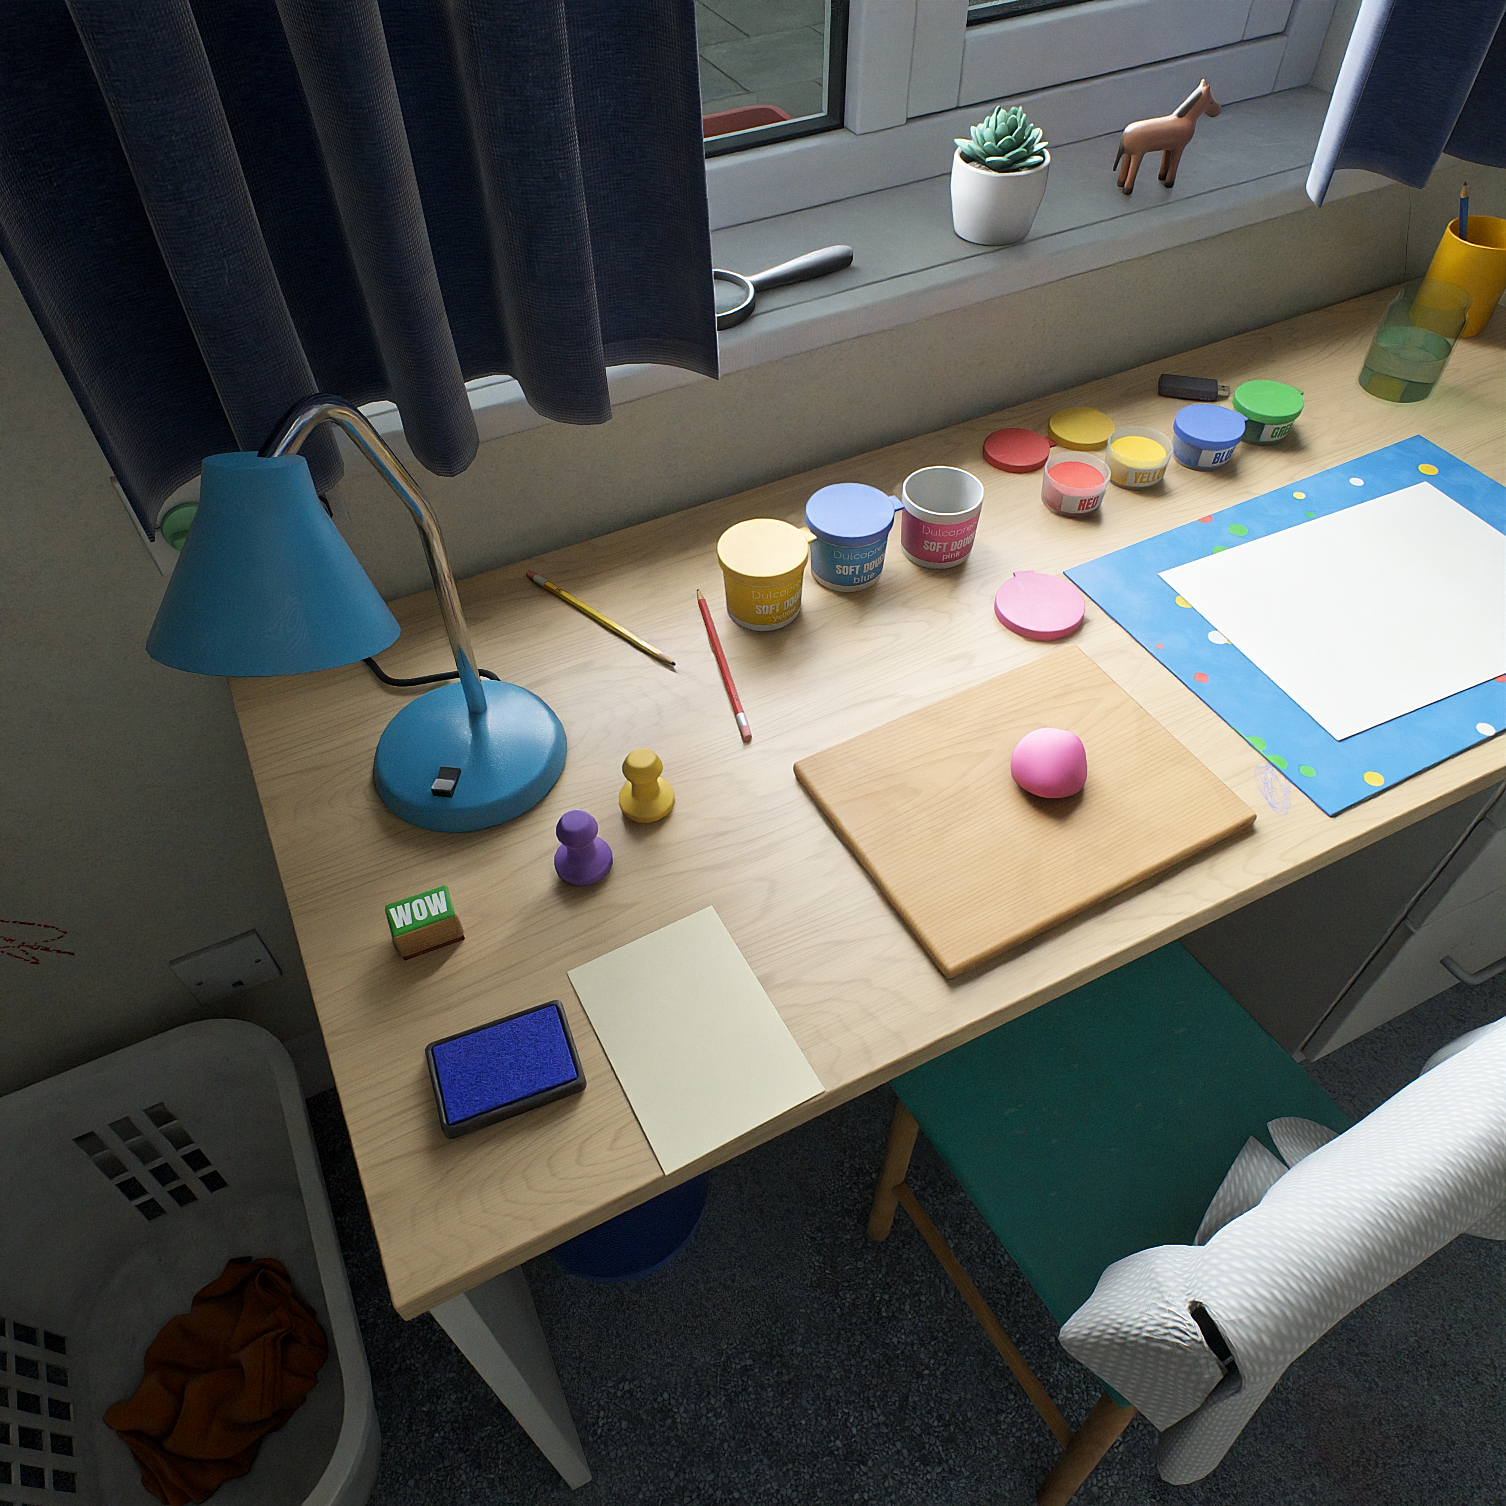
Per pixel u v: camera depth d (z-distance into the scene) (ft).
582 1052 2.254
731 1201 4.382
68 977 3.682
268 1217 4.366
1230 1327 1.937
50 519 2.661
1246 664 2.920
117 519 2.730
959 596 3.129
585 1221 2.069
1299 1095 3.201
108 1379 4.015
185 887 3.641
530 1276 4.217
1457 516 3.293
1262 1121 3.153
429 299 2.253
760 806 2.656
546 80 2.096
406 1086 2.215
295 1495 3.776
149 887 3.573
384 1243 2.022
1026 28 3.487
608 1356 4.037
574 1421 3.908
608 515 3.381
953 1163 3.097
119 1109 3.857
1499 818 3.321
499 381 2.924
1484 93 3.363
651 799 2.602
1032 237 3.390
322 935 2.445
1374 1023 4.512
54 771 3.131
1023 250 3.337
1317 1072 4.688
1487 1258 4.208
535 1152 2.124
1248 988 4.655
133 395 2.332
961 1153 3.107
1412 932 3.777
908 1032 2.270
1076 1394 3.935
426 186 2.432
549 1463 3.829
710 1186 4.421
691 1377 3.988
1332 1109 3.173
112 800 3.283
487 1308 2.531
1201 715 2.820
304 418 1.809
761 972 2.365
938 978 2.349
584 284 2.396
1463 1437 3.841
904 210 3.526
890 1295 4.151
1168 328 3.922
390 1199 2.072
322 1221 3.400
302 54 1.942
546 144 2.178
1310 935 4.202
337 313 2.538
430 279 2.245
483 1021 2.303
